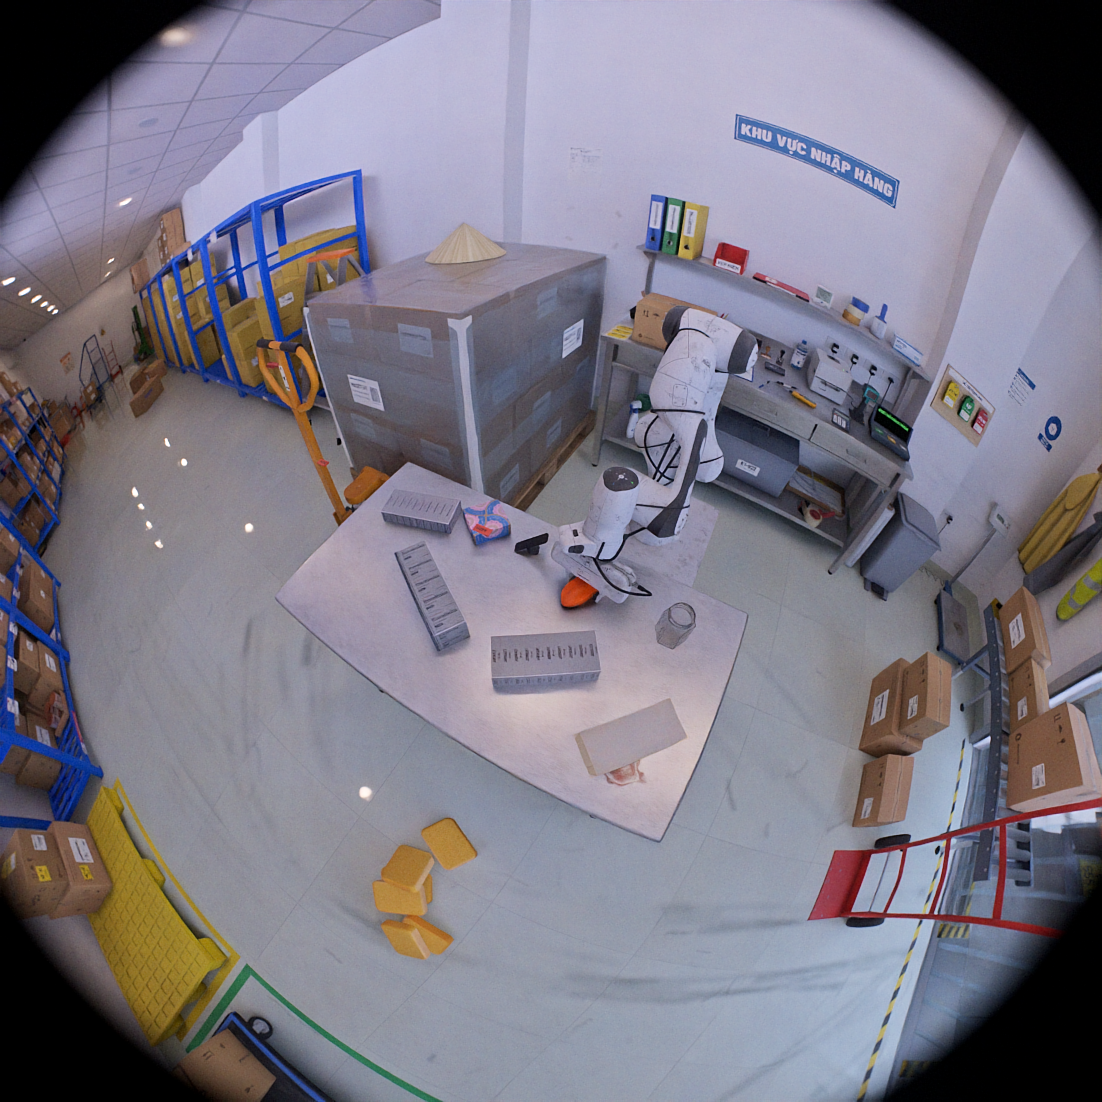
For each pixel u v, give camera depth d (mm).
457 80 979
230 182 2054
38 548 1765
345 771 1335
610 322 2278
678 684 846
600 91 1009
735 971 755
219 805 1096
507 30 595
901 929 574
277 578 1866
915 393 1414
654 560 1219
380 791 1305
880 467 1416
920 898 655
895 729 1172
